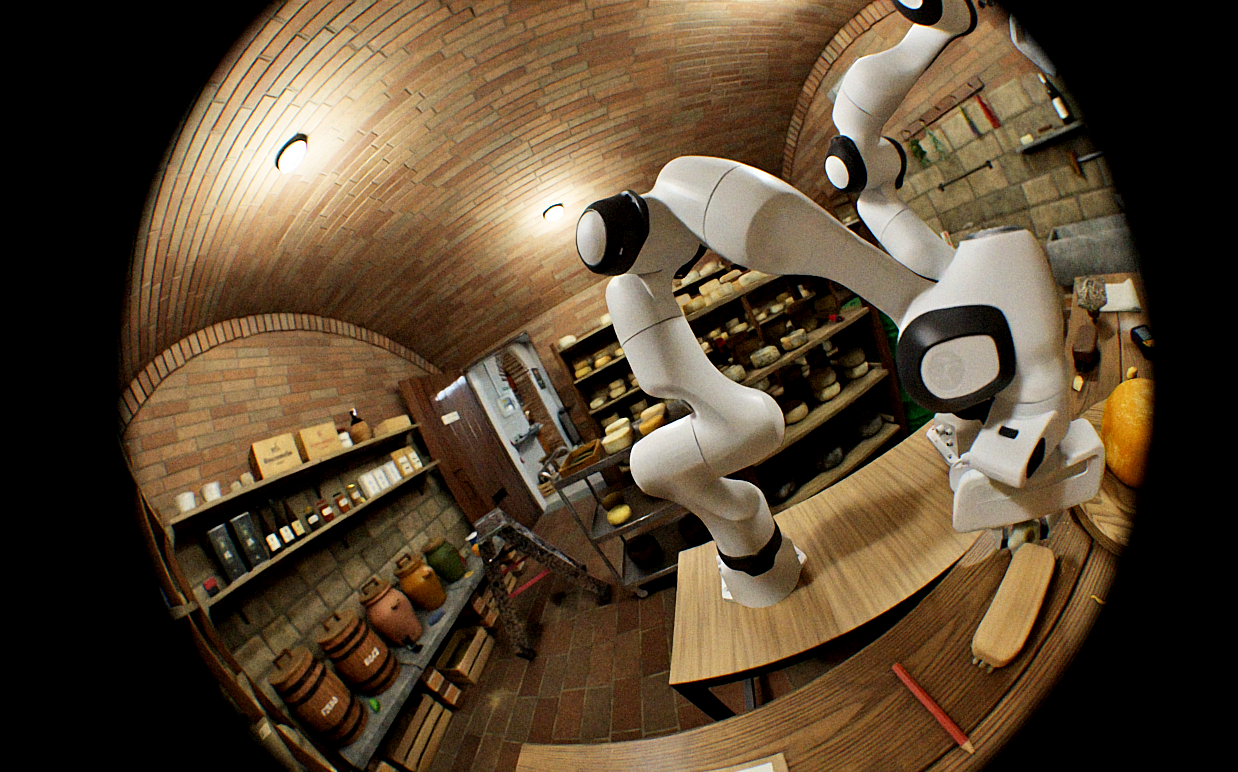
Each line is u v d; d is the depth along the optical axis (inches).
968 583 4.82
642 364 16.61
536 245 97.70
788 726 4.86
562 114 54.03
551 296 121.12
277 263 30.78
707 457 15.59
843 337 57.14
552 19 24.87
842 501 21.27
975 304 4.43
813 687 6.01
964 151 27.44
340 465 53.38
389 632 33.97
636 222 12.39
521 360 240.67
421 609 51.71
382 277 68.97
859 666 5.64
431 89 27.70
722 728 6.02
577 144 66.82
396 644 36.68
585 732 24.75
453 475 94.37
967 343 4.69
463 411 116.60
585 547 88.32
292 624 16.65
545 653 46.39
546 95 45.65
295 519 29.56
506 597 48.64
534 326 126.28
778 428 14.89
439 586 54.31
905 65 5.97
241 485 20.43
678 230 12.67
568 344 111.82
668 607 49.67
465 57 25.15
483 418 129.52
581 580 58.35
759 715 5.96
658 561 58.14
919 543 12.09
